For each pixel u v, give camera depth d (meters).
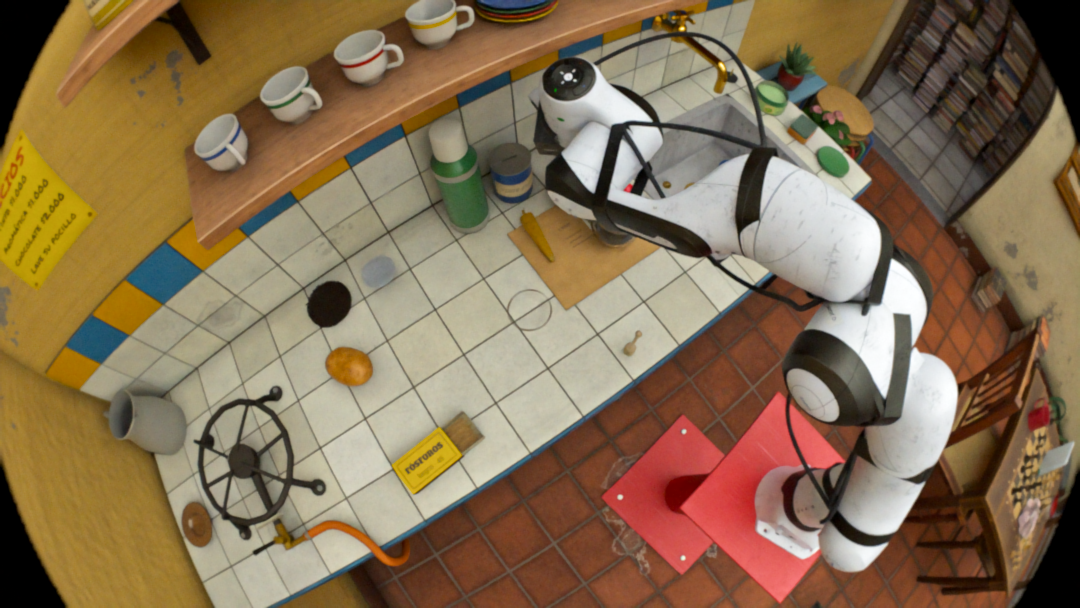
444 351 0.857
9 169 0.219
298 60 0.520
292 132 0.480
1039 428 0.781
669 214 0.455
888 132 2.282
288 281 0.866
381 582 1.455
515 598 1.436
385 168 0.804
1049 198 1.108
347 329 0.879
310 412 0.813
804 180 0.362
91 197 0.411
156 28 0.327
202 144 0.427
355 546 0.715
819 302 0.403
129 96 0.364
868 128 1.523
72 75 0.174
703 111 1.082
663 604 1.404
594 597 1.429
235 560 0.689
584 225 0.948
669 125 0.483
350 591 1.269
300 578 0.685
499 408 0.815
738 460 0.849
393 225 0.953
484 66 0.506
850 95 1.603
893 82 2.515
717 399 1.699
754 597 1.384
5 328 0.338
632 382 0.828
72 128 0.313
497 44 0.523
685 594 1.414
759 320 1.818
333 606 1.110
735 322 1.818
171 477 0.750
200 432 0.793
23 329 0.392
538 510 1.565
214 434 0.792
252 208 0.452
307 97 0.457
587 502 1.571
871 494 0.424
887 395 0.334
